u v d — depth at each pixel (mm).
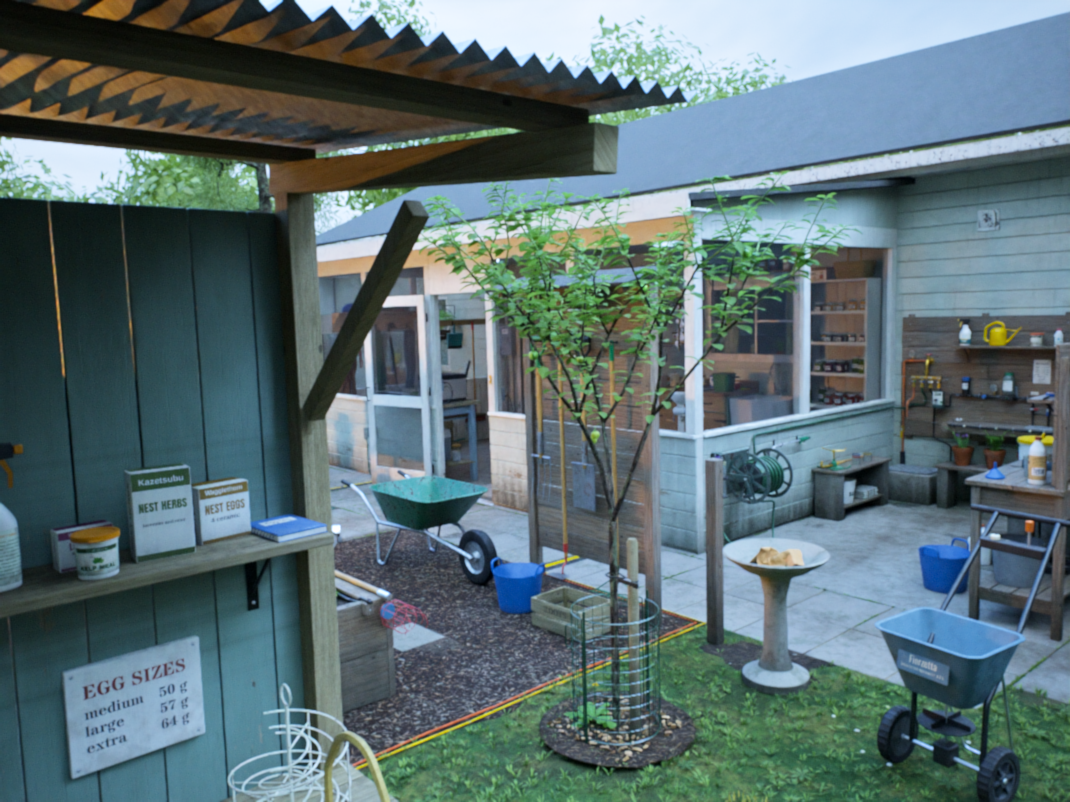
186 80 1090
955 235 7700
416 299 8656
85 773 1582
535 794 3293
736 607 5247
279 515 1818
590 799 3249
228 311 1720
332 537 1679
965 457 7436
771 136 10057
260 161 1692
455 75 1004
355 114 1329
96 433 1573
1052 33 9764
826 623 4945
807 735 3683
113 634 1615
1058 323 7122
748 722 3809
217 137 1643
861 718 3820
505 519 7616
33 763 1540
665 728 3736
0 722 1502
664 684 4212
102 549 1426
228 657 1764
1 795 1511
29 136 1416
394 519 6204
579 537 5410
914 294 8023
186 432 1680
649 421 3482
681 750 3544
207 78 855
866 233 7718
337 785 1813
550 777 3408
